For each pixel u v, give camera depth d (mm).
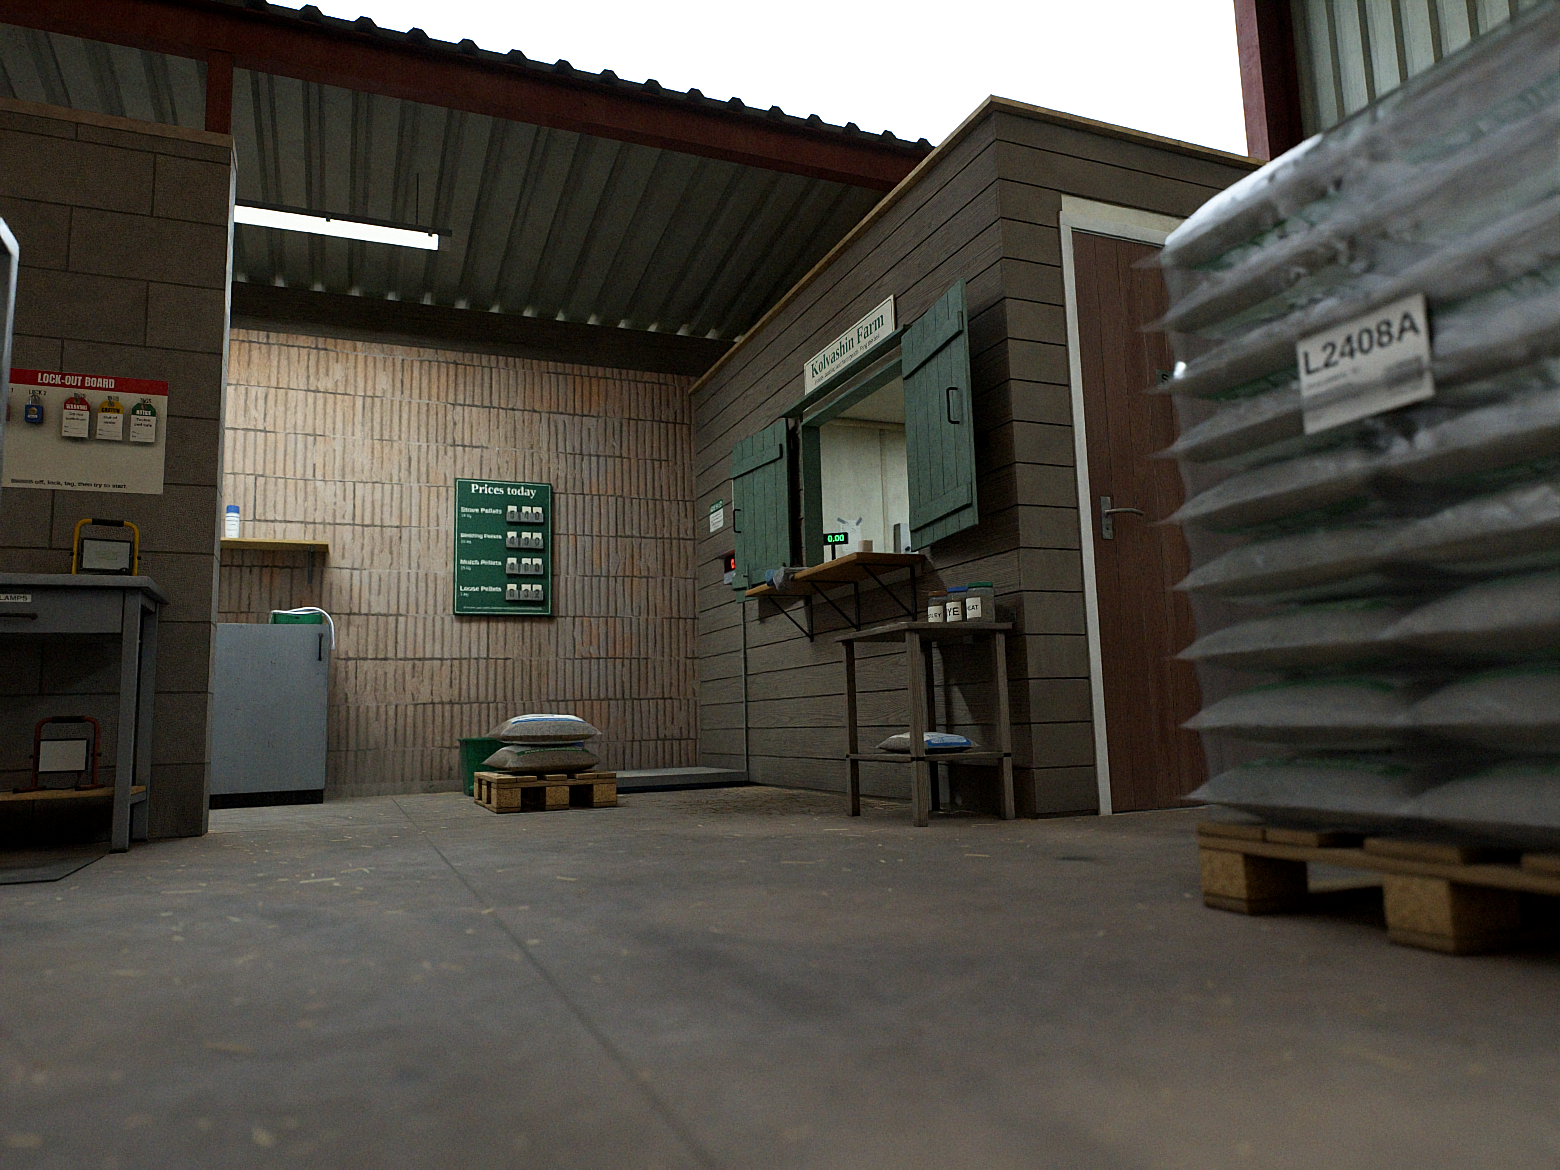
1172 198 3978
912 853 2638
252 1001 1353
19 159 3734
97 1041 1193
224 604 5581
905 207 4271
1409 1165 772
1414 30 5795
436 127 4889
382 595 5894
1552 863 1286
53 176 3769
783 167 5086
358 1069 1065
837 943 1599
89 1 3979
